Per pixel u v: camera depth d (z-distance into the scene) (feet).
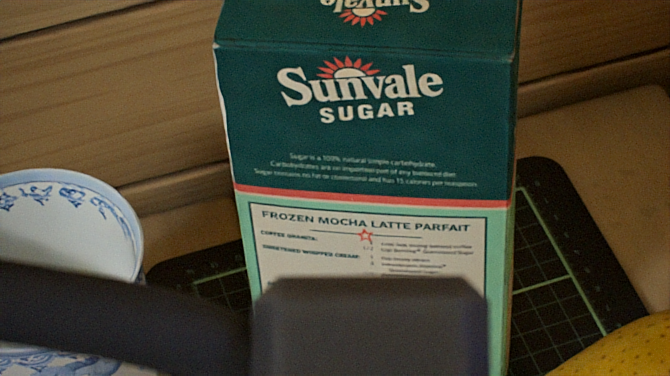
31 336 0.263
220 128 2.203
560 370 1.877
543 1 2.214
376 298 0.269
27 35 2.008
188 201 2.283
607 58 2.331
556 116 2.324
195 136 2.200
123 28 2.032
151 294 0.269
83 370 1.761
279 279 0.273
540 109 2.365
